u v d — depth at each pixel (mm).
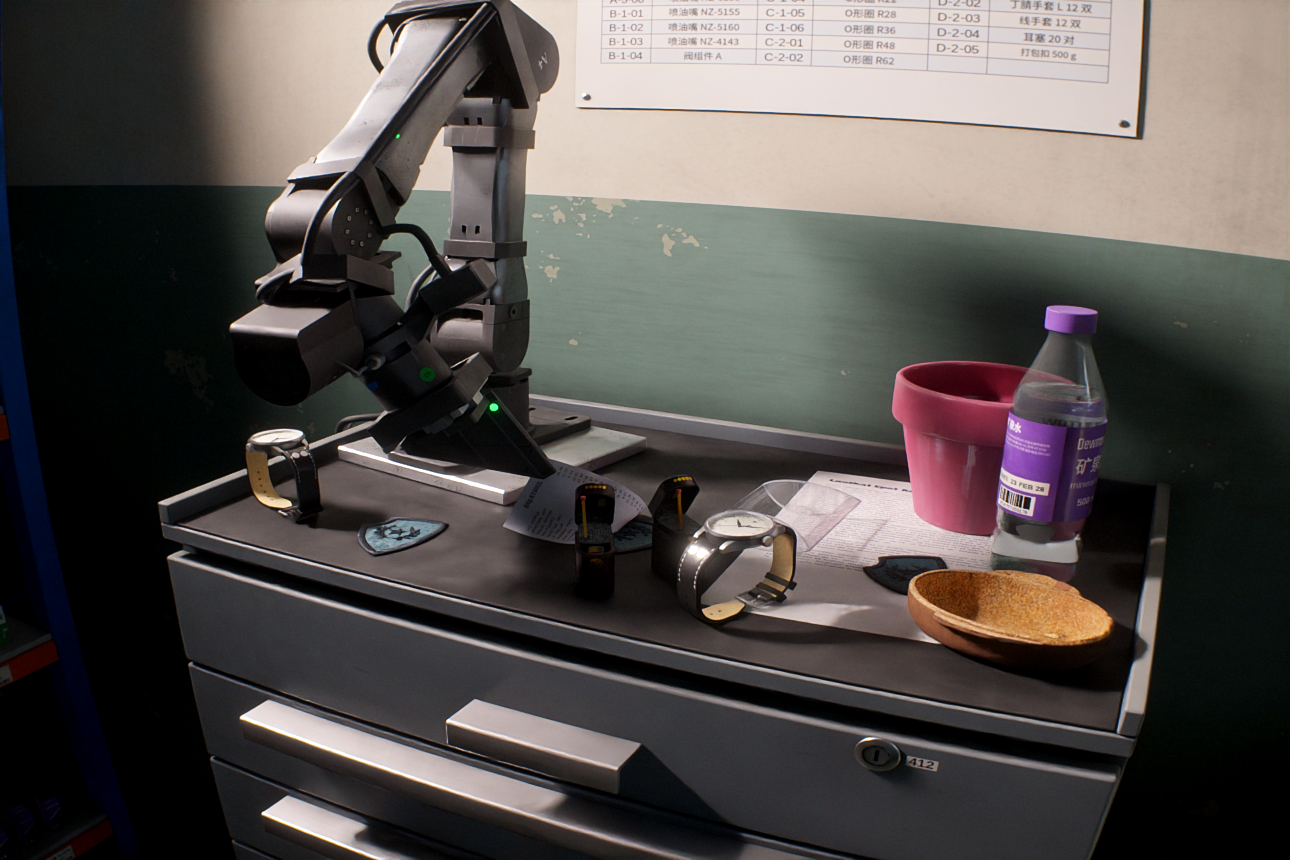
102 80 1308
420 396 767
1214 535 916
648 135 1027
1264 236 822
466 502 881
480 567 760
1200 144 822
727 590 731
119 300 1410
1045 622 664
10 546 1730
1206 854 1004
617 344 1112
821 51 929
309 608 776
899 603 712
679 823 695
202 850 1648
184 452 1442
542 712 712
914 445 830
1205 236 845
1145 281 879
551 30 1032
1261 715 940
